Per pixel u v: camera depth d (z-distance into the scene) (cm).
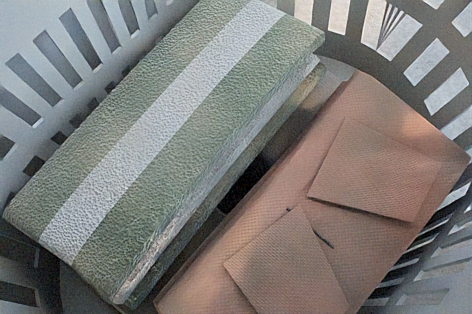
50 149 49.9
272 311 40.2
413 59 56.0
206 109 44.7
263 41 47.0
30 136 47.3
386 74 59.8
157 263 46.6
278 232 41.7
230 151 47.6
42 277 51.3
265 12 48.6
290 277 41.0
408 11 53.3
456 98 52.4
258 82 45.3
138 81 46.7
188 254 49.1
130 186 42.8
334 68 62.5
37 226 42.9
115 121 45.4
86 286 49.8
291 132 52.5
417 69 63.2
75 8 43.9
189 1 53.5
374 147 44.4
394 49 64.2
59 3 42.5
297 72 50.1
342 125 44.5
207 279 40.6
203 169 42.9
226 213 56.8
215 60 46.7
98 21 55.1
